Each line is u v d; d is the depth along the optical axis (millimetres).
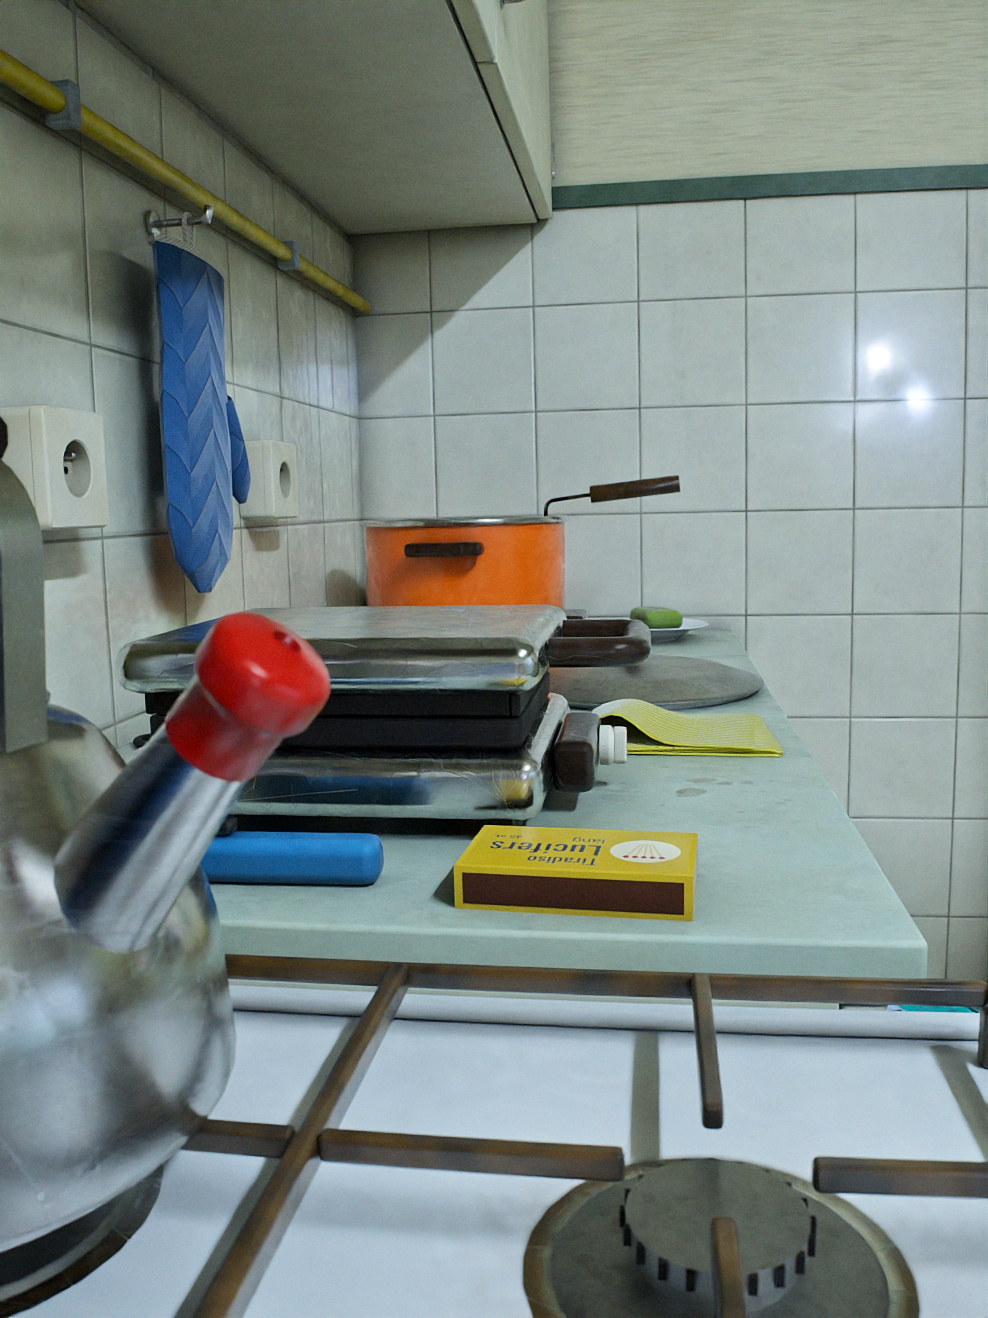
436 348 1591
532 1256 314
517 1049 440
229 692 257
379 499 1633
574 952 478
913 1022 435
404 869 568
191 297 907
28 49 744
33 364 758
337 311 1510
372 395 1614
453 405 1598
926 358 1491
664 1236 294
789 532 1550
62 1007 272
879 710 1564
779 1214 301
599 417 1569
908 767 1569
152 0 819
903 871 1589
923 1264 304
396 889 538
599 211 1531
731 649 1369
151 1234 327
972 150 1446
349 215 1470
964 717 1547
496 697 609
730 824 631
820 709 1577
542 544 1306
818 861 562
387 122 1112
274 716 260
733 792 700
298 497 1341
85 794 309
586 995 433
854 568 1543
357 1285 304
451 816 607
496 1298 298
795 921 483
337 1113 338
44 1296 299
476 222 1526
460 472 1610
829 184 1474
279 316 1272
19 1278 303
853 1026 438
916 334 1489
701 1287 280
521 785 596
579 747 650
